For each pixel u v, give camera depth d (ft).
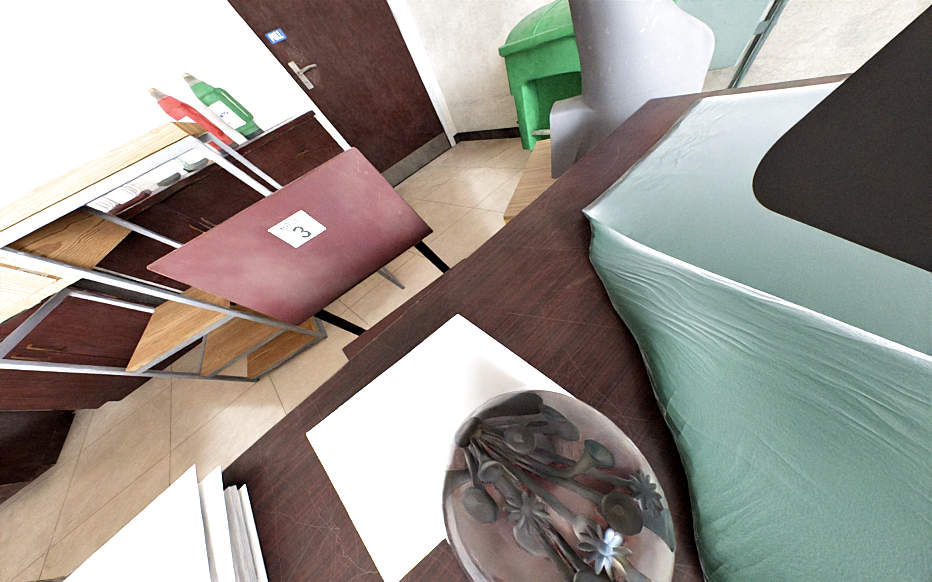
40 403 4.156
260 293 1.403
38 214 1.722
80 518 3.453
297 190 1.271
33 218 1.723
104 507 3.437
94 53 3.458
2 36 3.030
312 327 4.182
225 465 3.223
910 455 0.288
